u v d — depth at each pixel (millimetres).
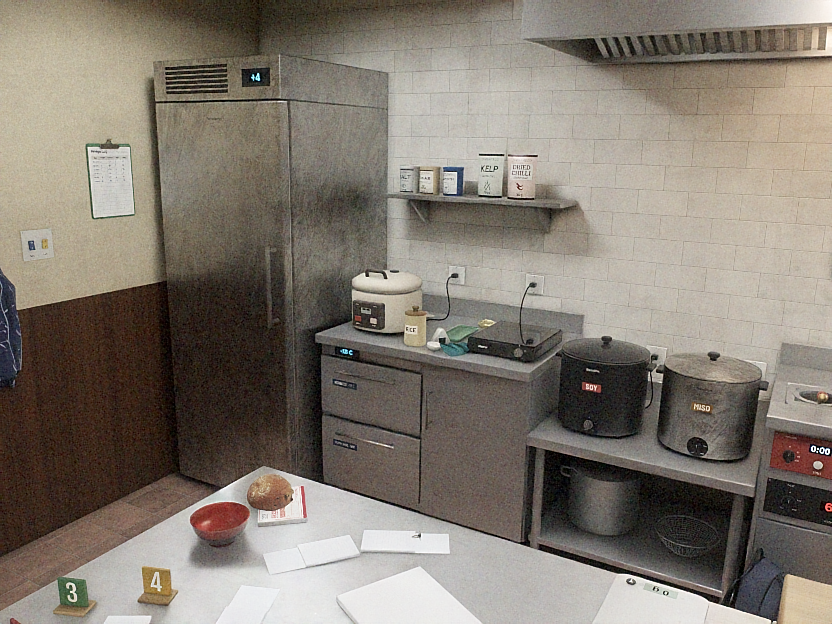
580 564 1420
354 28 3448
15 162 2705
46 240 2843
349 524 1554
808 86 2561
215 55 3501
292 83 2813
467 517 2911
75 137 2909
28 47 2689
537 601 1302
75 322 3022
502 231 3272
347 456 3169
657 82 2814
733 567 2413
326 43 3544
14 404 2830
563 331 3199
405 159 3450
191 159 3060
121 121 3088
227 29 3546
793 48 2494
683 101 2780
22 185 2742
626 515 2771
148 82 3182
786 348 2752
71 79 2859
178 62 2993
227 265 3077
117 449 3299
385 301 3024
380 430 3049
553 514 2948
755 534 2340
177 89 3026
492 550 1464
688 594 1299
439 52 3252
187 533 1505
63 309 2965
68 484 3094
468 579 1365
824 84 2535
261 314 3034
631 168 2930
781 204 2680
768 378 2825
